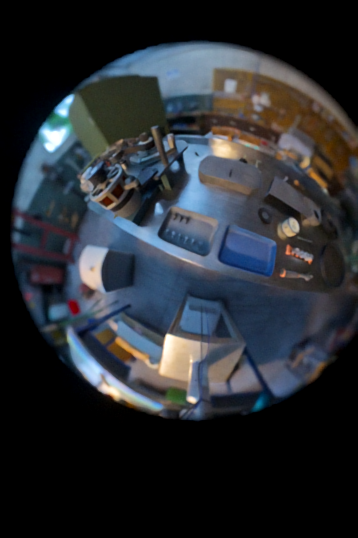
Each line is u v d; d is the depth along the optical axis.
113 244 1.151
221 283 0.985
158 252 1.115
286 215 0.304
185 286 0.983
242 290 0.943
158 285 0.983
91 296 0.716
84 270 0.530
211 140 0.426
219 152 0.442
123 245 1.146
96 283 0.522
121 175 0.169
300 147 0.886
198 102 1.135
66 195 0.817
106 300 0.855
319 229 0.278
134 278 1.001
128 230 0.296
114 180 0.154
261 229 0.287
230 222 0.297
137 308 0.866
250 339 0.685
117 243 1.156
